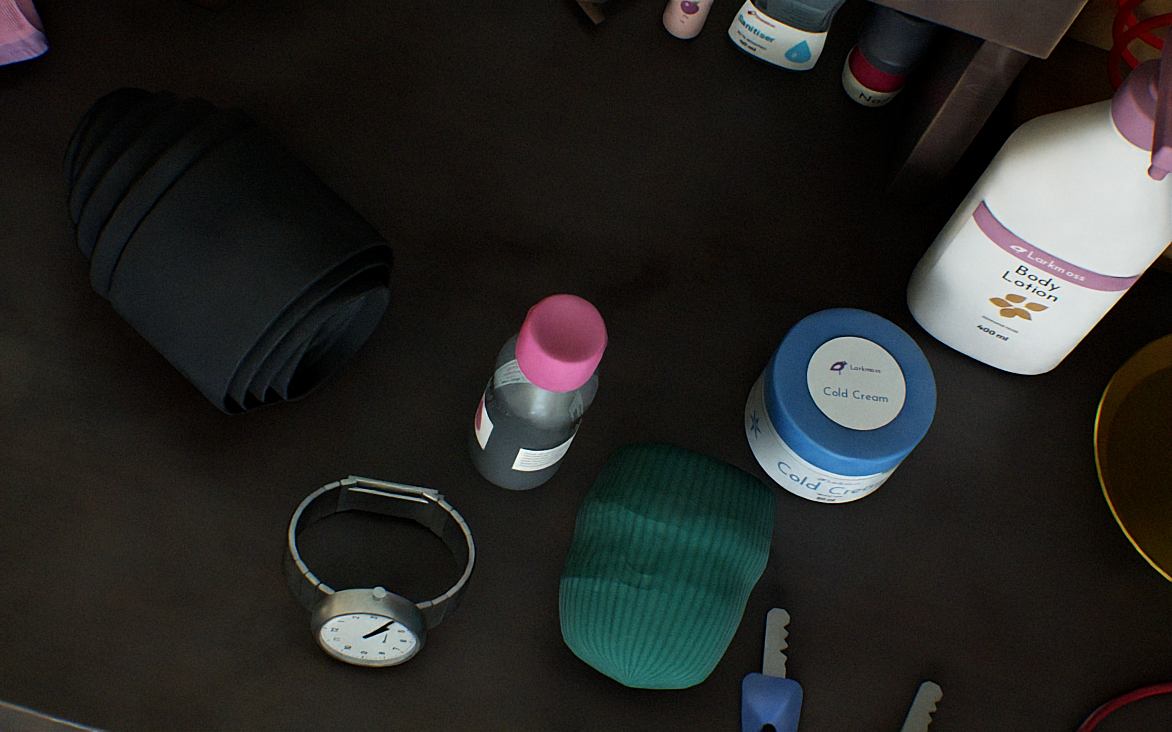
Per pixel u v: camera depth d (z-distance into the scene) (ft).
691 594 2.396
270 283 2.369
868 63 2.851
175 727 2.393
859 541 2.671
